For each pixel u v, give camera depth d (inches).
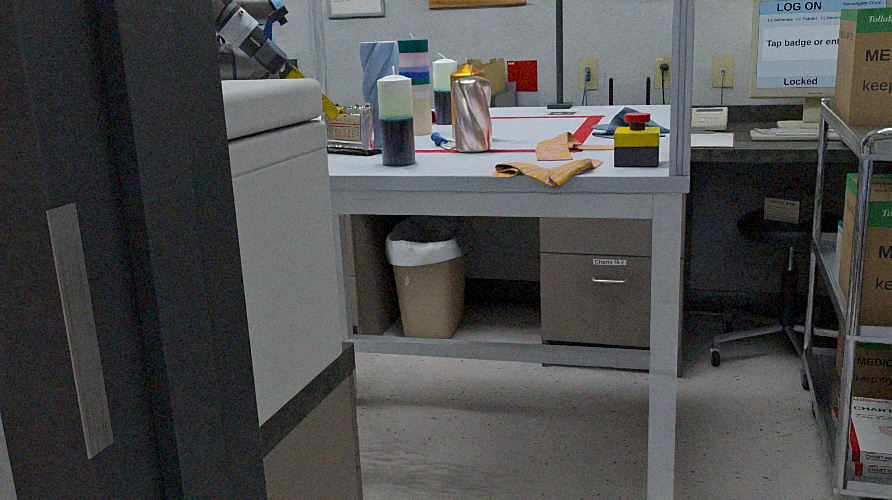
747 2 115.49
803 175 119.07
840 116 81.94
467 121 59.56
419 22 130.04
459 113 59.70
